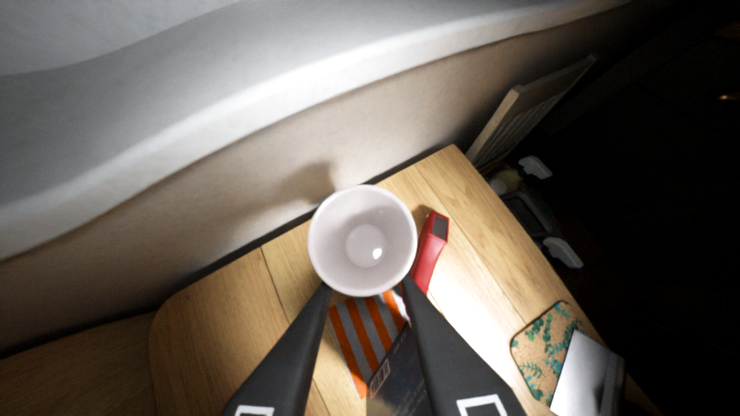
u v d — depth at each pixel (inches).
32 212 2.34
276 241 12.65
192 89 3.05
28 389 7.44
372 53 3.55
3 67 3.37
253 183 7.85
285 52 3.37
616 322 34.31
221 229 9.66
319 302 4.59
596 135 32.24
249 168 6.92
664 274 30.38
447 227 11.70
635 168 28.57
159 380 9.35
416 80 7.56
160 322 10.55
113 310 10.22
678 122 22.28
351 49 3.40
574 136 36.01
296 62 3.25
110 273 7.02
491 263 12.21
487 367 2.72
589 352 9.69
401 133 11.28
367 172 14.07
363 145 10.15
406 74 6.94
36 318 6.77
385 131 10.06
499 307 11.22
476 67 8.88
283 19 3.88
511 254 12.41
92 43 3.56
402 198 13.86
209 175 6.06
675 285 29.81
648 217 29.49
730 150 20.35
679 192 25.00
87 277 6.34
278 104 3.45
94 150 2.59
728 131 19.95
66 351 8.40
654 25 20.08
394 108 8.58
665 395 28.44
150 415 9.83
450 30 3.94
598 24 11.12
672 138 23.31
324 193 13.20
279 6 4.15
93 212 2.88
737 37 17.68
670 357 31.78
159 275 9.96
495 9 4.23
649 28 20.11
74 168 2.46
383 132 10.04
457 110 12.56
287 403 2.51
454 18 3.93
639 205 30.09
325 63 3.30
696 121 21.21
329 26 3.72
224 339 10.41
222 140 3.42
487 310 11.17
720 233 23.56
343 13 3.94
